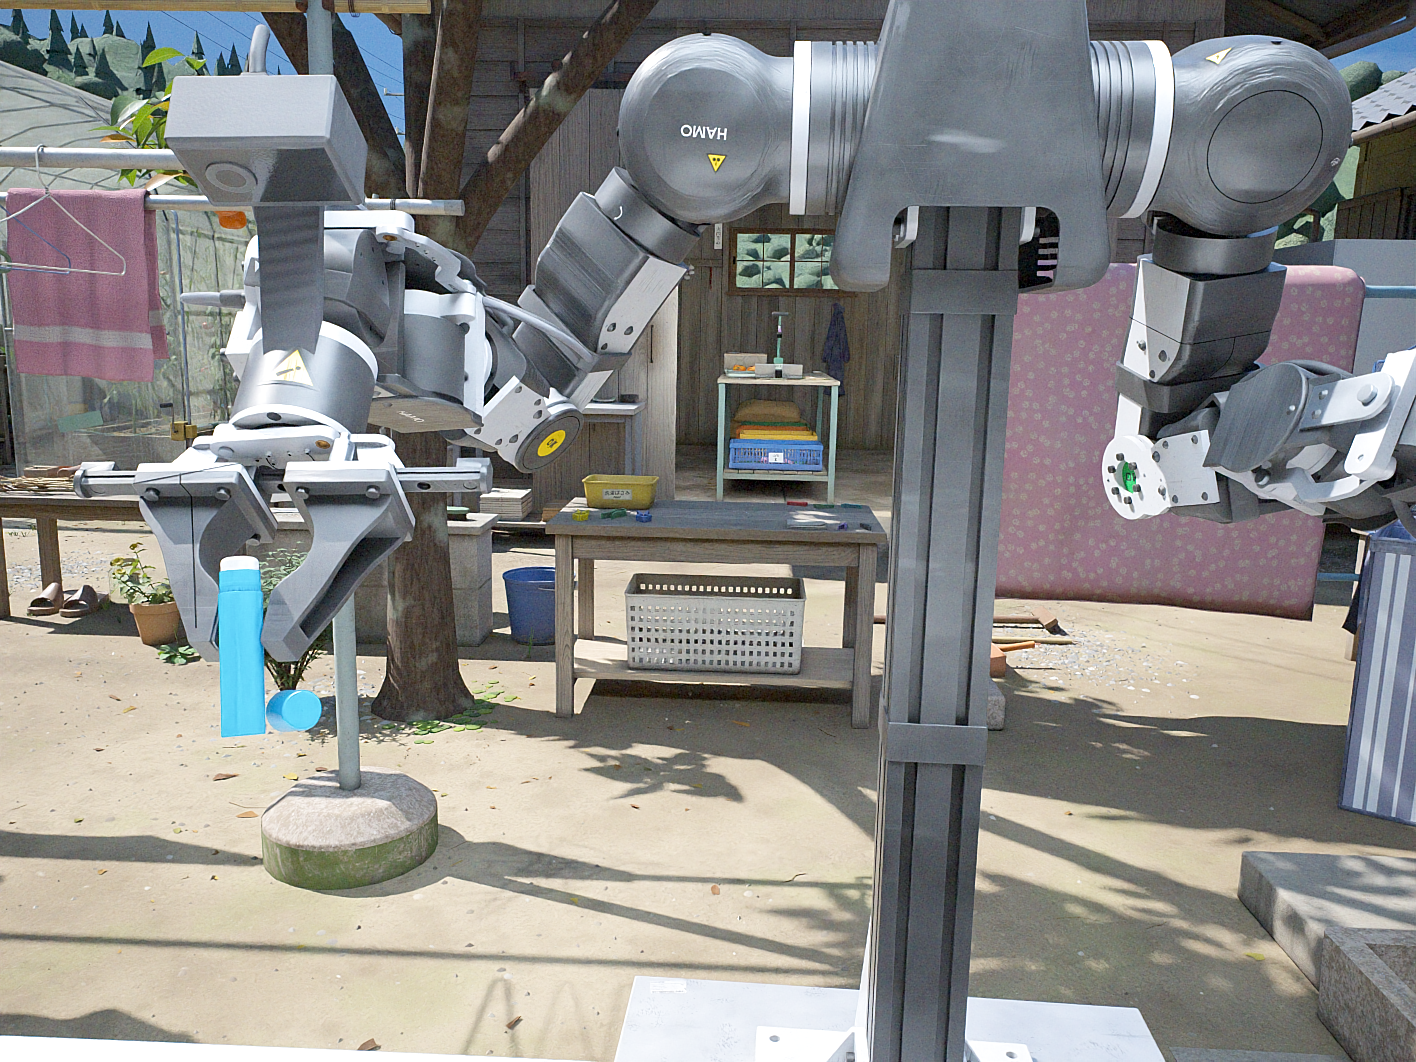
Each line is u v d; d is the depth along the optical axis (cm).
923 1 58.7
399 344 57.3
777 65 61.4
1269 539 291.6
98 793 246.6
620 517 299.7
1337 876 198.7
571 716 300.0
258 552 363.7
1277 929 193.6
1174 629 406.9
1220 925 200.0
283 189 46.3
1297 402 57.8
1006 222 63.2
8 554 497.1
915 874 70.6
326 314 51.0
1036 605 439.6
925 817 69.9
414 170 290.8
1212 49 60.8
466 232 287.9
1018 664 358.7
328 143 43.6
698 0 541.5
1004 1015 94.2
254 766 263.2
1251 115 58.8
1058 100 59.0
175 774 257.7
